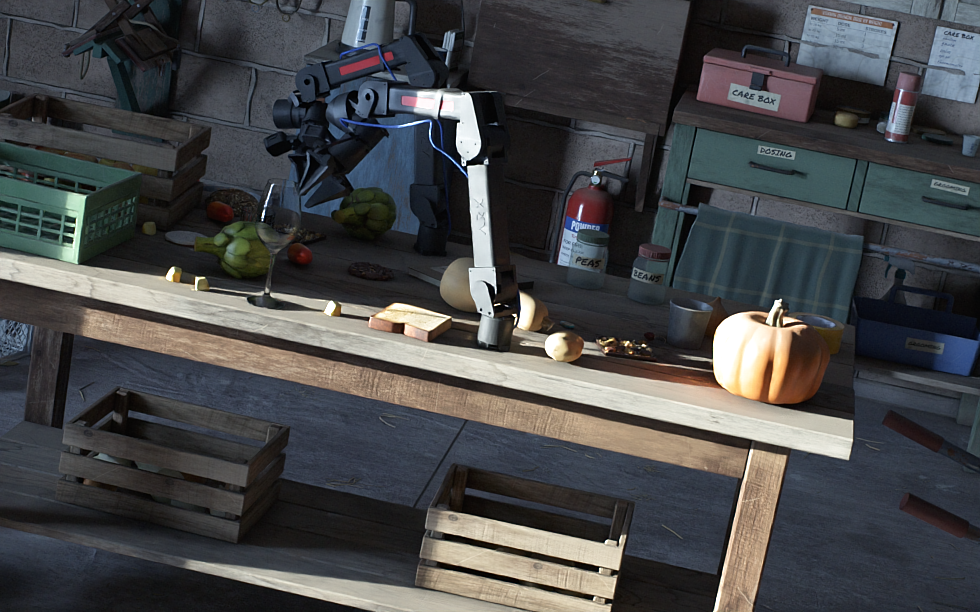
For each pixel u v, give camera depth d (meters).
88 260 3.938
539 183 6.744
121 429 4.456
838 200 6.058
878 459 6.163
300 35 6.752
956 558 5.479
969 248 6.577
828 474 5.954
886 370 6.186
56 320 3.950
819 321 4.263
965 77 6.447
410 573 4.213
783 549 5.327
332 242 4.369
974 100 6.459
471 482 4.367
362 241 4.418
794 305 6.071
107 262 3.946
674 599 4.317
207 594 4.486
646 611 4.233
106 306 3.927
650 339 4.055
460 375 3.771
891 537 5.547
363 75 4.368
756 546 3.822
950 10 6.146
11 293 3.951
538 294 4.254
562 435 3.846
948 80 6.457
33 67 6.920
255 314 3.805
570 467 5.641
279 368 3.902
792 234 6.019
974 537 4.096
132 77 6.844
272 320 3.803
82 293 3.849
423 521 4.490
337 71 4.382
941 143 6.282
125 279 3.861
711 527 5.389
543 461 5.650
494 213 3.804
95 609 4.324
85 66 6.890
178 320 3.911
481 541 4.245
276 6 6.663
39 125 4.192
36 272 3.853
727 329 3.810
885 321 6.371
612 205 6.603
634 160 6.678
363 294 4.034
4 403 5.374
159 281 3.886
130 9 6.625
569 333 3.823
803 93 6.202
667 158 6.660
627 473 5.673
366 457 5.448
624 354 3.919
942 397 6.697
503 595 4.128
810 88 6.194
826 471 5.976
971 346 6.233
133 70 6.838
